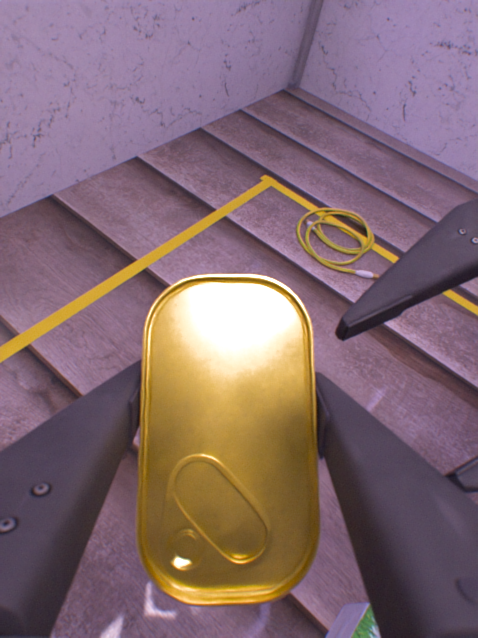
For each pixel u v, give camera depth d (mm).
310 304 674
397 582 73
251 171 878
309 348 137
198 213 765
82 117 684
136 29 666
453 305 731
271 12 910
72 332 567
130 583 407
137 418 130
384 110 1064
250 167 887
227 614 406
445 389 616
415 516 83
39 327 562
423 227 860
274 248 742
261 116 1032
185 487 128
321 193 873
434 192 952
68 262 641
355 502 96
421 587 69
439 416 586
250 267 702
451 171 1026
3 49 530
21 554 68
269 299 140
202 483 129
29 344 545
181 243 709
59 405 502
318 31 1058
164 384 133
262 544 126
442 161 1045
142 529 125
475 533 80
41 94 605
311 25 1042
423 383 616
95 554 417
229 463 130
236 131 968
